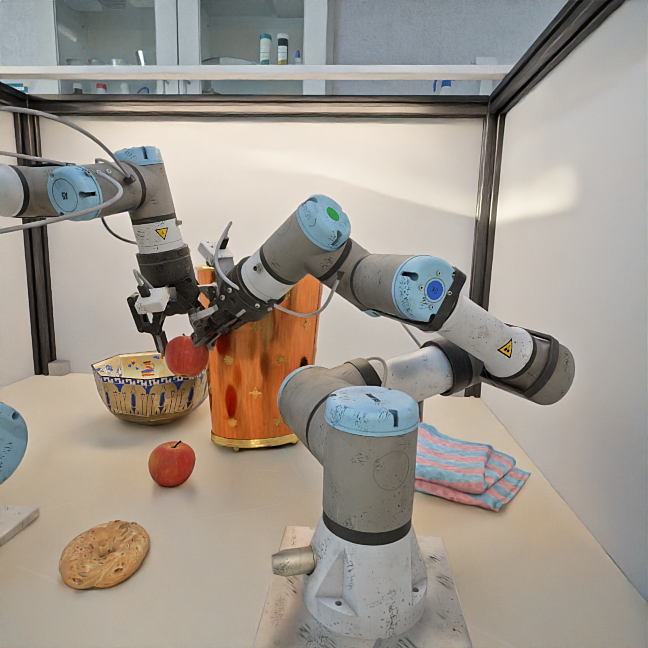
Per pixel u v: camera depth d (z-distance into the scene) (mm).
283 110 1070
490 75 917
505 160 1022
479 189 1088
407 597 417
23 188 550
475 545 566
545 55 727
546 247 777
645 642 430
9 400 1033
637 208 525
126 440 840
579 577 514
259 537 569
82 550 492
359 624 406
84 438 843
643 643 429
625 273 543
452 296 429
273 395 787
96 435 858
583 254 647
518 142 940
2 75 994
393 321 1171
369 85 1791
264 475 725
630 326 529
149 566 513
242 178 1142
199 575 501
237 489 681
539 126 831
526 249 870
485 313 486
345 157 1114
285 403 549
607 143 595
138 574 500
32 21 1851
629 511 517
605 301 585
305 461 777
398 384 555
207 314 587
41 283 1190
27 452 781
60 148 1166
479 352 496
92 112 1115
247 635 425
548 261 766
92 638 417
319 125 1107
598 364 595
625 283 542
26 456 766
